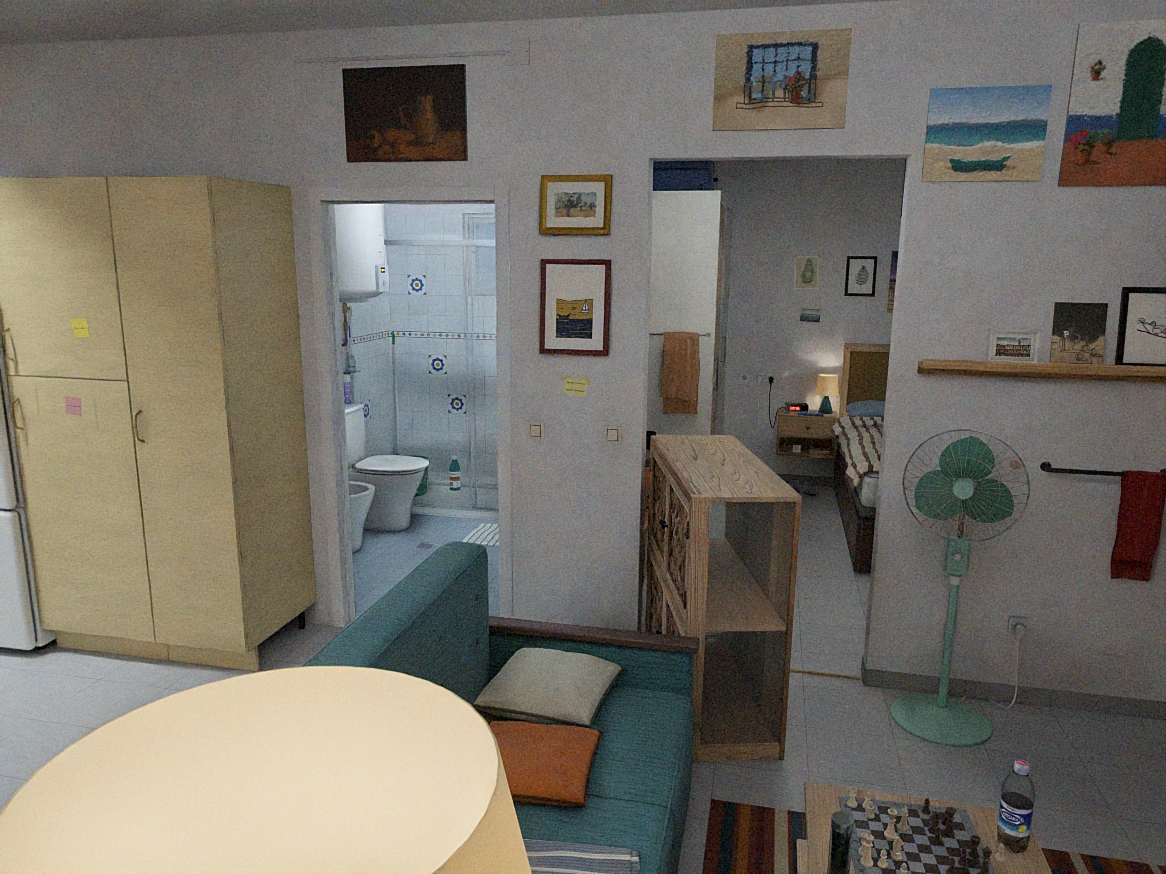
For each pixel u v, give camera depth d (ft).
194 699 1.798
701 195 16.911
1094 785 9.861
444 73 11.545
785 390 22.186
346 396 18.786
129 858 1.821
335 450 13.206
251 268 11.613
